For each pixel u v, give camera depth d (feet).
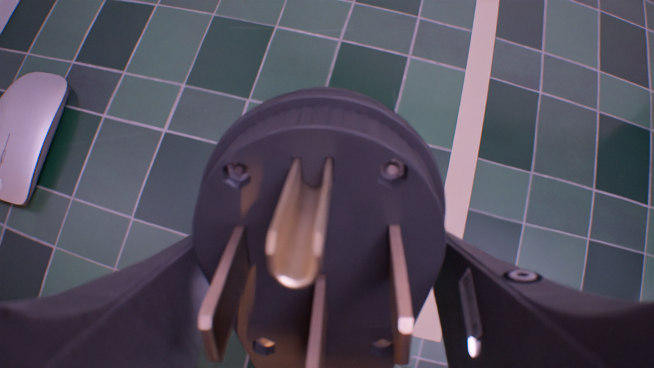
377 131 0.359
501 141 1.117
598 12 1.240
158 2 1.236
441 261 0.380
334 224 0.369
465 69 1.173
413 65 1.175
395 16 1.218
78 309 0.222
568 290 0.272
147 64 1.178
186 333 0.381
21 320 0.167
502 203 1.073
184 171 1.094
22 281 1.012
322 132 0.339
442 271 0.431
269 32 1.202
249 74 1.166
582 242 1.045
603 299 0.243
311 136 0.341
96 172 1.093
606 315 0.183
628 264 1.028
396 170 0.358
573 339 0.209
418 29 1.207
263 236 0.376
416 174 0.349
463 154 1.106
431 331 0.990
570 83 1.167
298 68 1.171
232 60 1.178
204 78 1.164
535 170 1.096
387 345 0.433
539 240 1.047
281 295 0.400
